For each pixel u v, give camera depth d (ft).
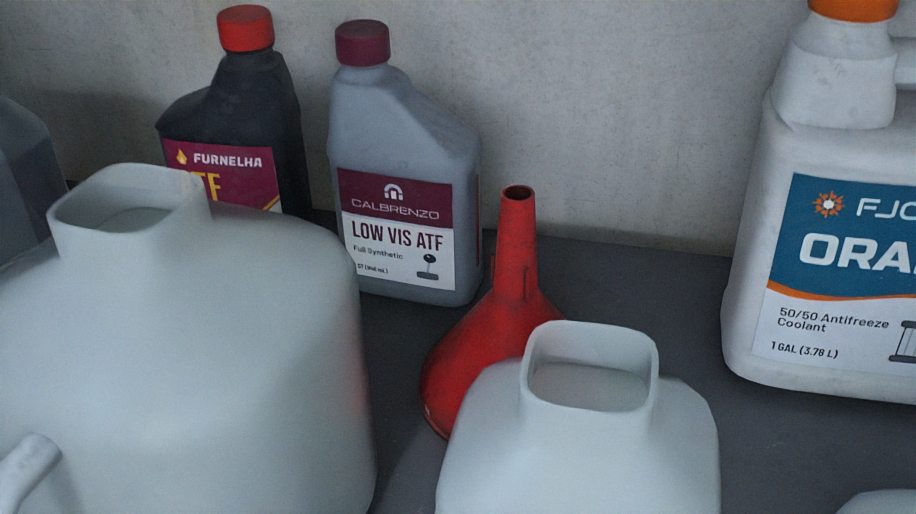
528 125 2.702
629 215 2.806
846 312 1.919
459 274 2.303
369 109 2.104
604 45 2.500
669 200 2.741
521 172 2.805
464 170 2.122
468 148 2.152
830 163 1.728
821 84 1.718
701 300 2.396
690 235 2.797
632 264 2.534
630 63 2.513
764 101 1.934
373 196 2.223
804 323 1.959
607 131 2.653
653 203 2.760
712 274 2.489
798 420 2.035
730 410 2.064
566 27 2.495
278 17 2.684
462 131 2.180
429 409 2.026
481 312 1.961
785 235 1.855
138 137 3.078
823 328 1.955
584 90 2.594
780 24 2.355
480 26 2.552
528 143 2.739
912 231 1.775
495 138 2.755
